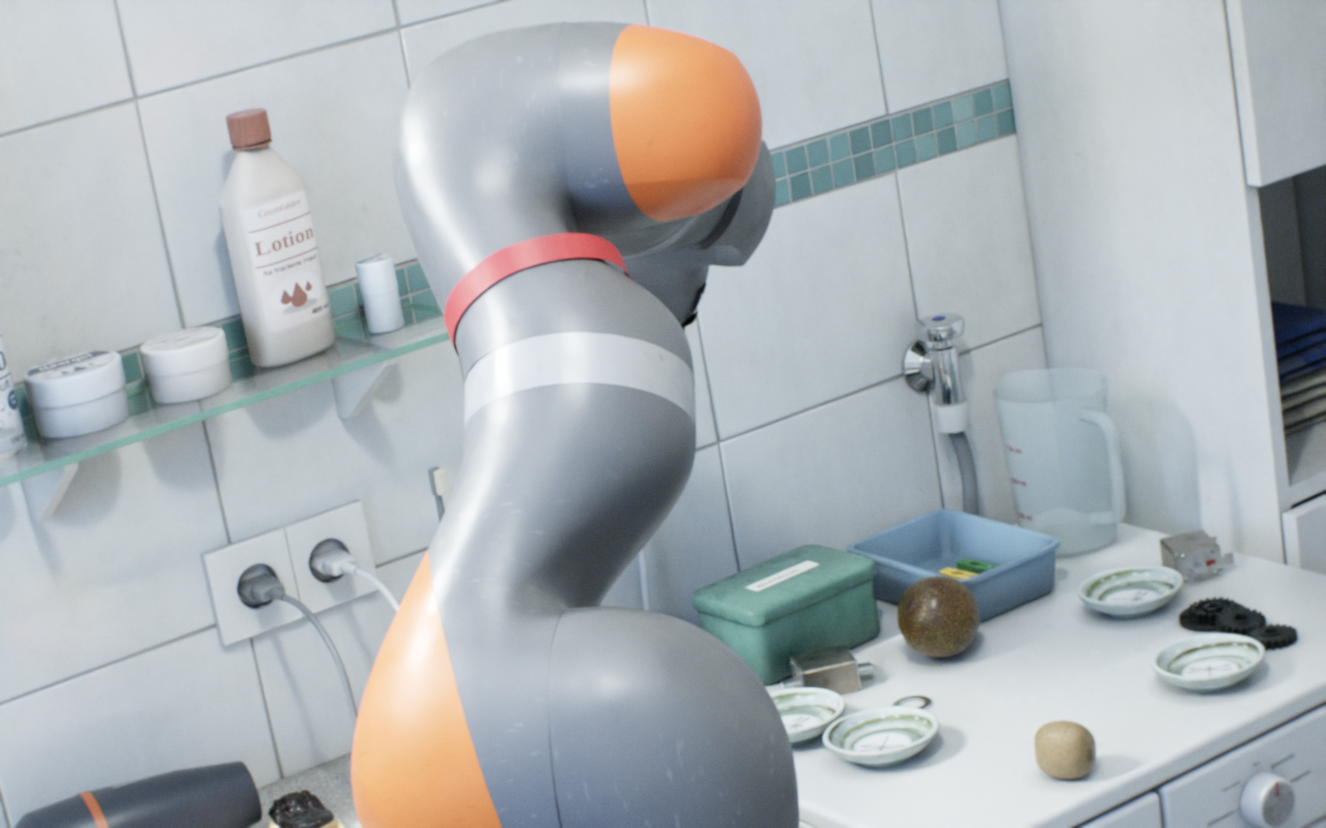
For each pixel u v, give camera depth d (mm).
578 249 1748
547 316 1713
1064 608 2692
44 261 2389
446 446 2629
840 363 2858
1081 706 2473
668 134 1781
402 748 1615
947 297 2919
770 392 2817
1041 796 2319
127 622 2483
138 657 2494
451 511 1692
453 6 2560
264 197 2398
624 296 1733
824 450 2864
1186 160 2740
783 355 2818
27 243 2378
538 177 1781
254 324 2425
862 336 2868
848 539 2899
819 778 2425
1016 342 2979
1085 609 2681
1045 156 2907
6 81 2345
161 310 2454
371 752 1632
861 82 2818
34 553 2426
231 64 2452
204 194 2458
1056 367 2993
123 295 2433
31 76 2356
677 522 2781
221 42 2444
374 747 1631
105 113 2397
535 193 1778
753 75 2747
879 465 2906
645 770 1574
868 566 2673
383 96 2537
